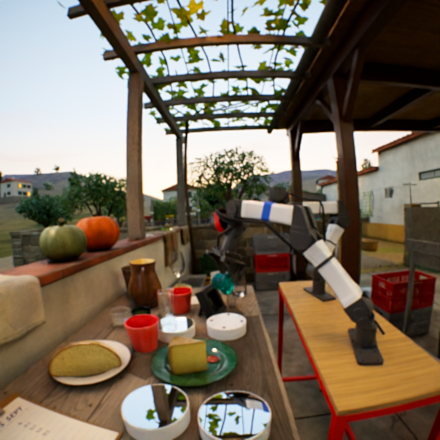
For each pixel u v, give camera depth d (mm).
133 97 1769
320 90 2269
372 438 868
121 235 4033
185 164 3658
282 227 3952
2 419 328
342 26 1428
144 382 538
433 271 3261
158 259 2116
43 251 867
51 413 381
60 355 504
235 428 350
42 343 644
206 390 513
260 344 724
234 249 827
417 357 481
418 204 3820
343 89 1922
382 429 905
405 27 1330
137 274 1034
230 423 363
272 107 3092
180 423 375
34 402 403
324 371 511
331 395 424
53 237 867
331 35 1551
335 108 1980
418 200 5836
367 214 6868
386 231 7568
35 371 522
